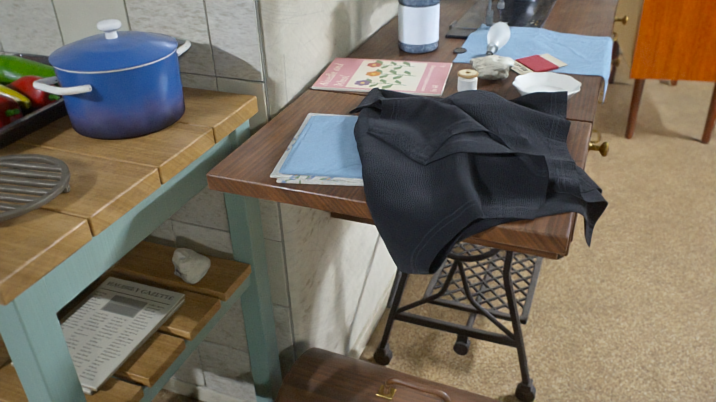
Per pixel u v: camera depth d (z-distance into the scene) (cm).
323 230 127.4
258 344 122.5
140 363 92.3
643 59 235.6
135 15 103.2
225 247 121.5
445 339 164.4
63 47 89.1
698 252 192.9
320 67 113.7
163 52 86.9
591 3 145.4
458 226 69.6
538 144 83.2
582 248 196.4
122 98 84.8
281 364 132.5
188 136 88.4
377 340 164.8
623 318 169.1
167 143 86.7
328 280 134.5
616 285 180.8
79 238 70.2
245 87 102.1
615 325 166.9
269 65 99.8
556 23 132.8
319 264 128.3
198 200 118.2
